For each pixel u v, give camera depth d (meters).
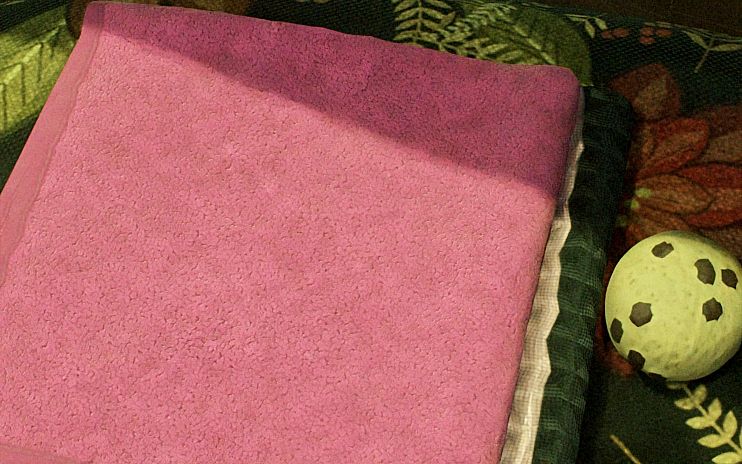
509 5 0.436
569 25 0.425
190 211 0.363
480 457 0.322
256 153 0.371
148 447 0.328
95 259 0.356
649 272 0.338
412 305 0.345
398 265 0.352
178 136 0.374
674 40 0.420
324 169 0.368
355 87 0.380
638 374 0.356
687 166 0.388
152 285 0.352
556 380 0.341
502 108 0.371
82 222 0.362
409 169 0.367
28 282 0.353
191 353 0.341
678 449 0.344
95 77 0.388
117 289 0.351
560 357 0.344
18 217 0.366
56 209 0.365
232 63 0.385
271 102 0.379
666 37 0.421
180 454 0.327
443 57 0.381
